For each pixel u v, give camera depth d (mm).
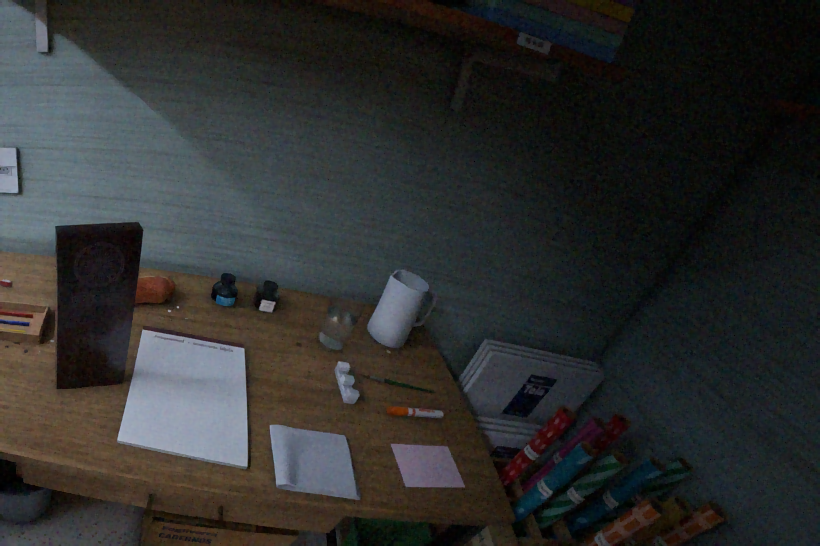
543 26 279
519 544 591
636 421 522
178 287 988
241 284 984
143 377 765
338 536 1153
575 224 555
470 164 626
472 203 668
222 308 917
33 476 740
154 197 964
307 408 680
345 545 1011
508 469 700
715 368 341
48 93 888
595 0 223
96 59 810
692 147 325
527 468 655
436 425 602
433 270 797
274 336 833
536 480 656
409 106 626
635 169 418
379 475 554
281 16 632
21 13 790
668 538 352
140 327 885
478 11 333
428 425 606
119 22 747
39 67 856
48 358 833
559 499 561
